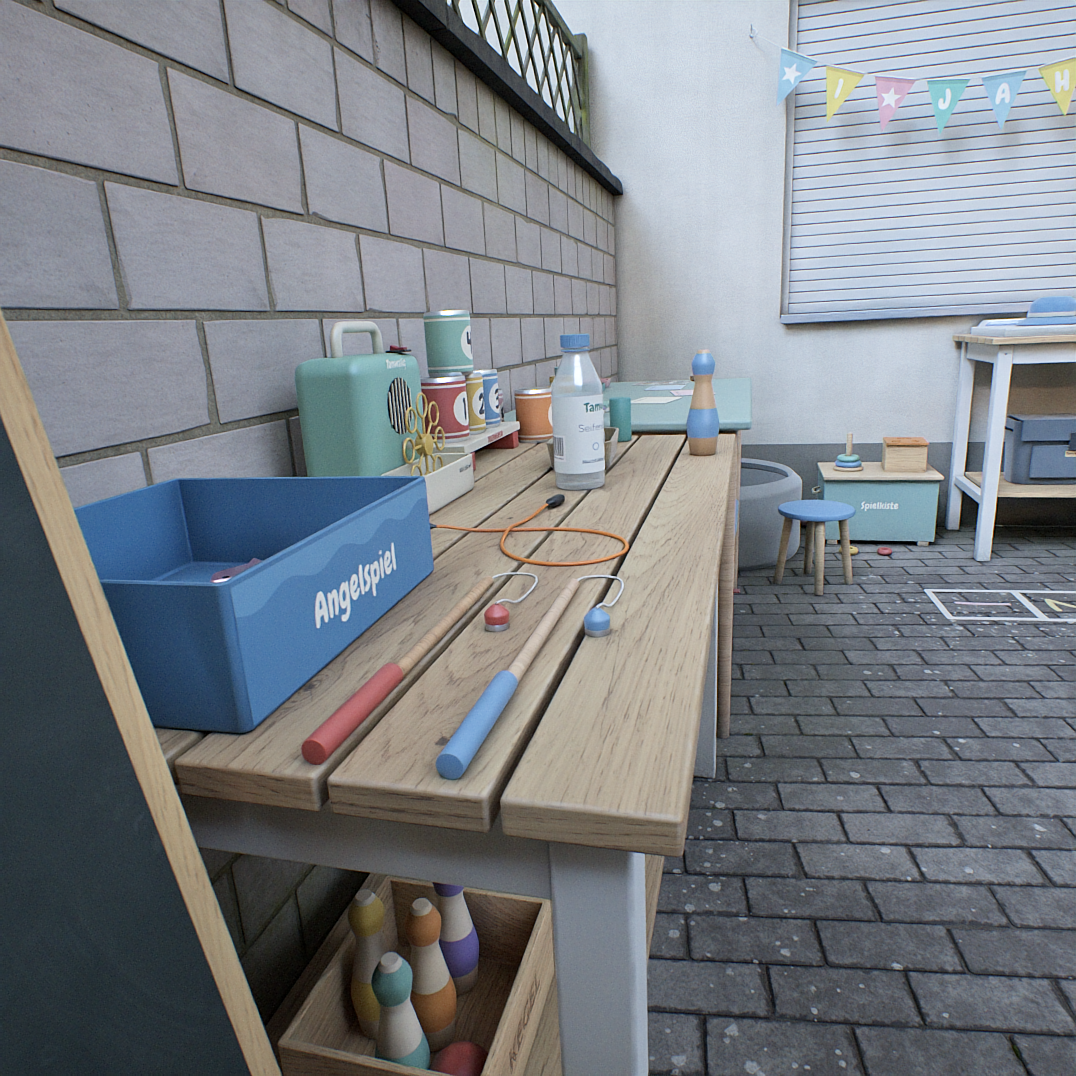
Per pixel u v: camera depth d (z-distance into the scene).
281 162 0.976
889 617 2.358
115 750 0.334
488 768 0.385
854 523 3.085
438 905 0.829
